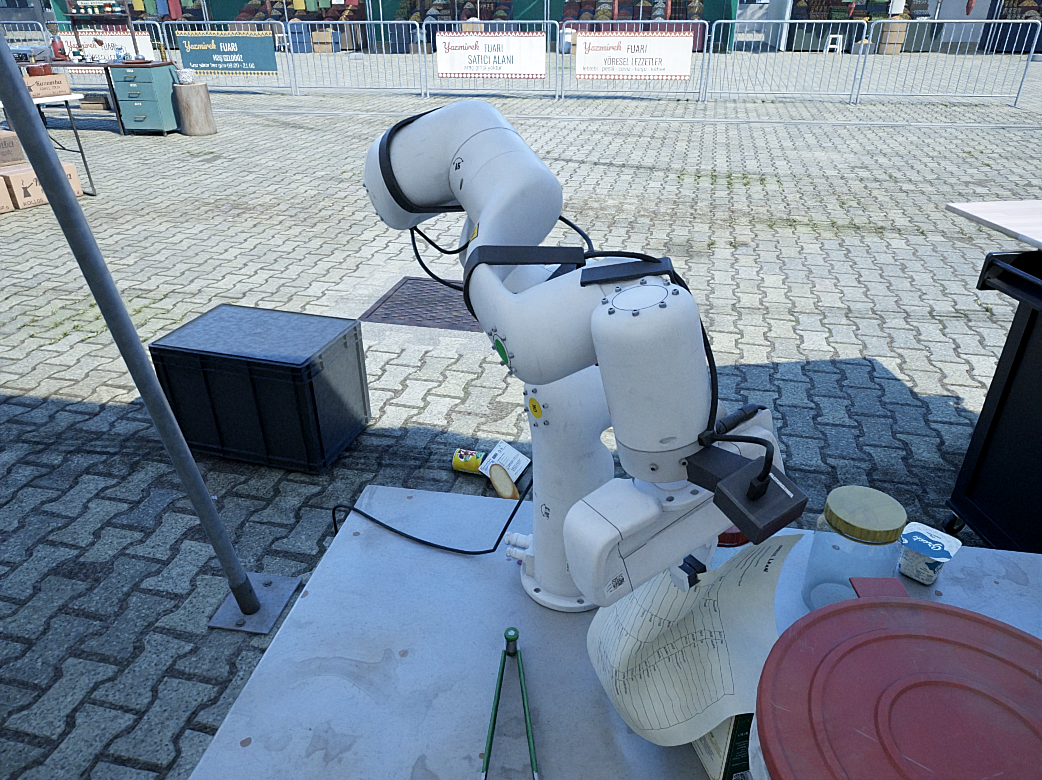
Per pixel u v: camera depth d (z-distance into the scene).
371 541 0.987
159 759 1.573
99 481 2.479
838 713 0.477
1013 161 7.001
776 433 2.718
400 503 1.060
